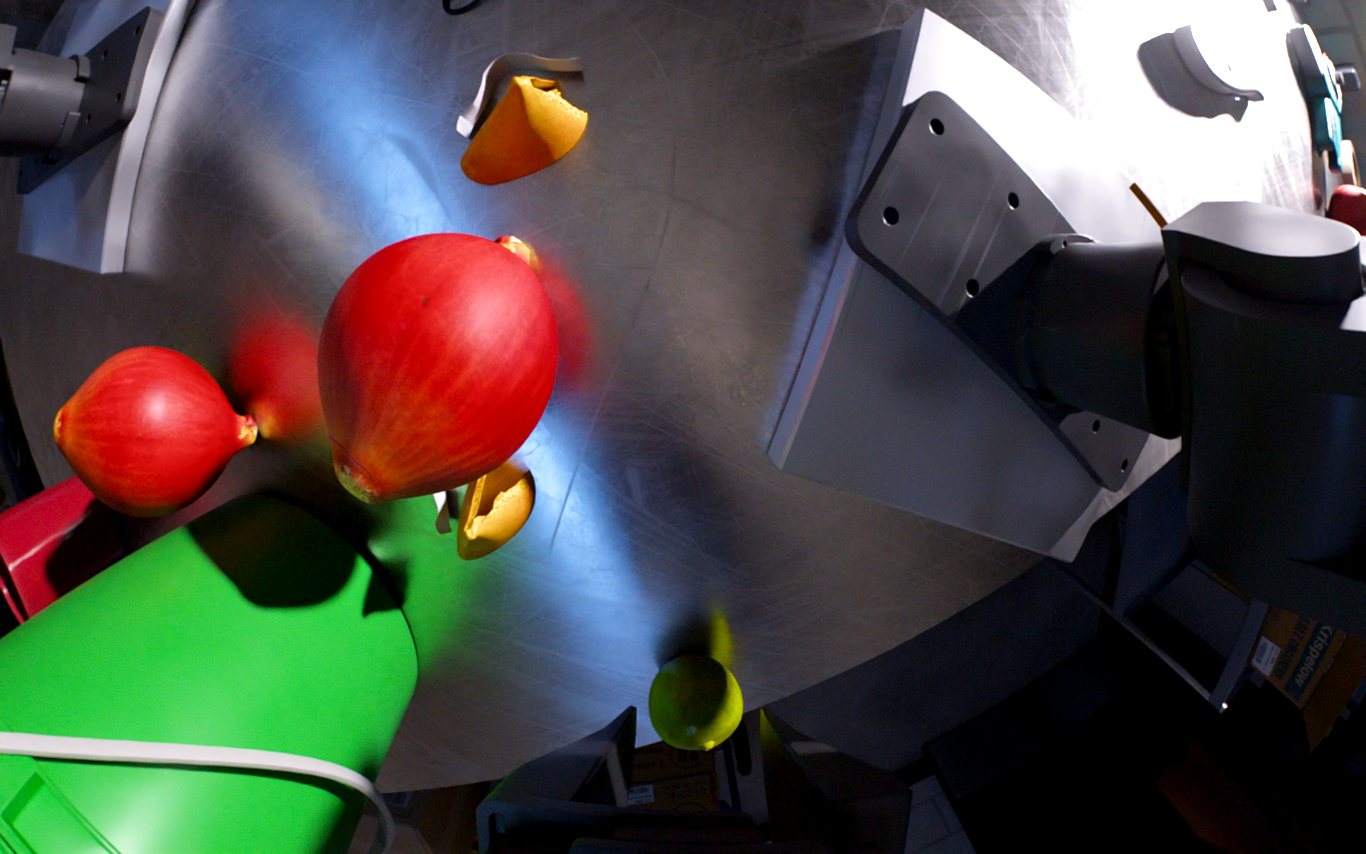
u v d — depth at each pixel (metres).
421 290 0.091
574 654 0.203
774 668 0.211
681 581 0.192
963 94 0.119
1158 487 0.655
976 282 0.132
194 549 0.115
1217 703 0.410
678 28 0.125
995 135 0.123
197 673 0.083
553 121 0.123
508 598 0.192
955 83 0.117
